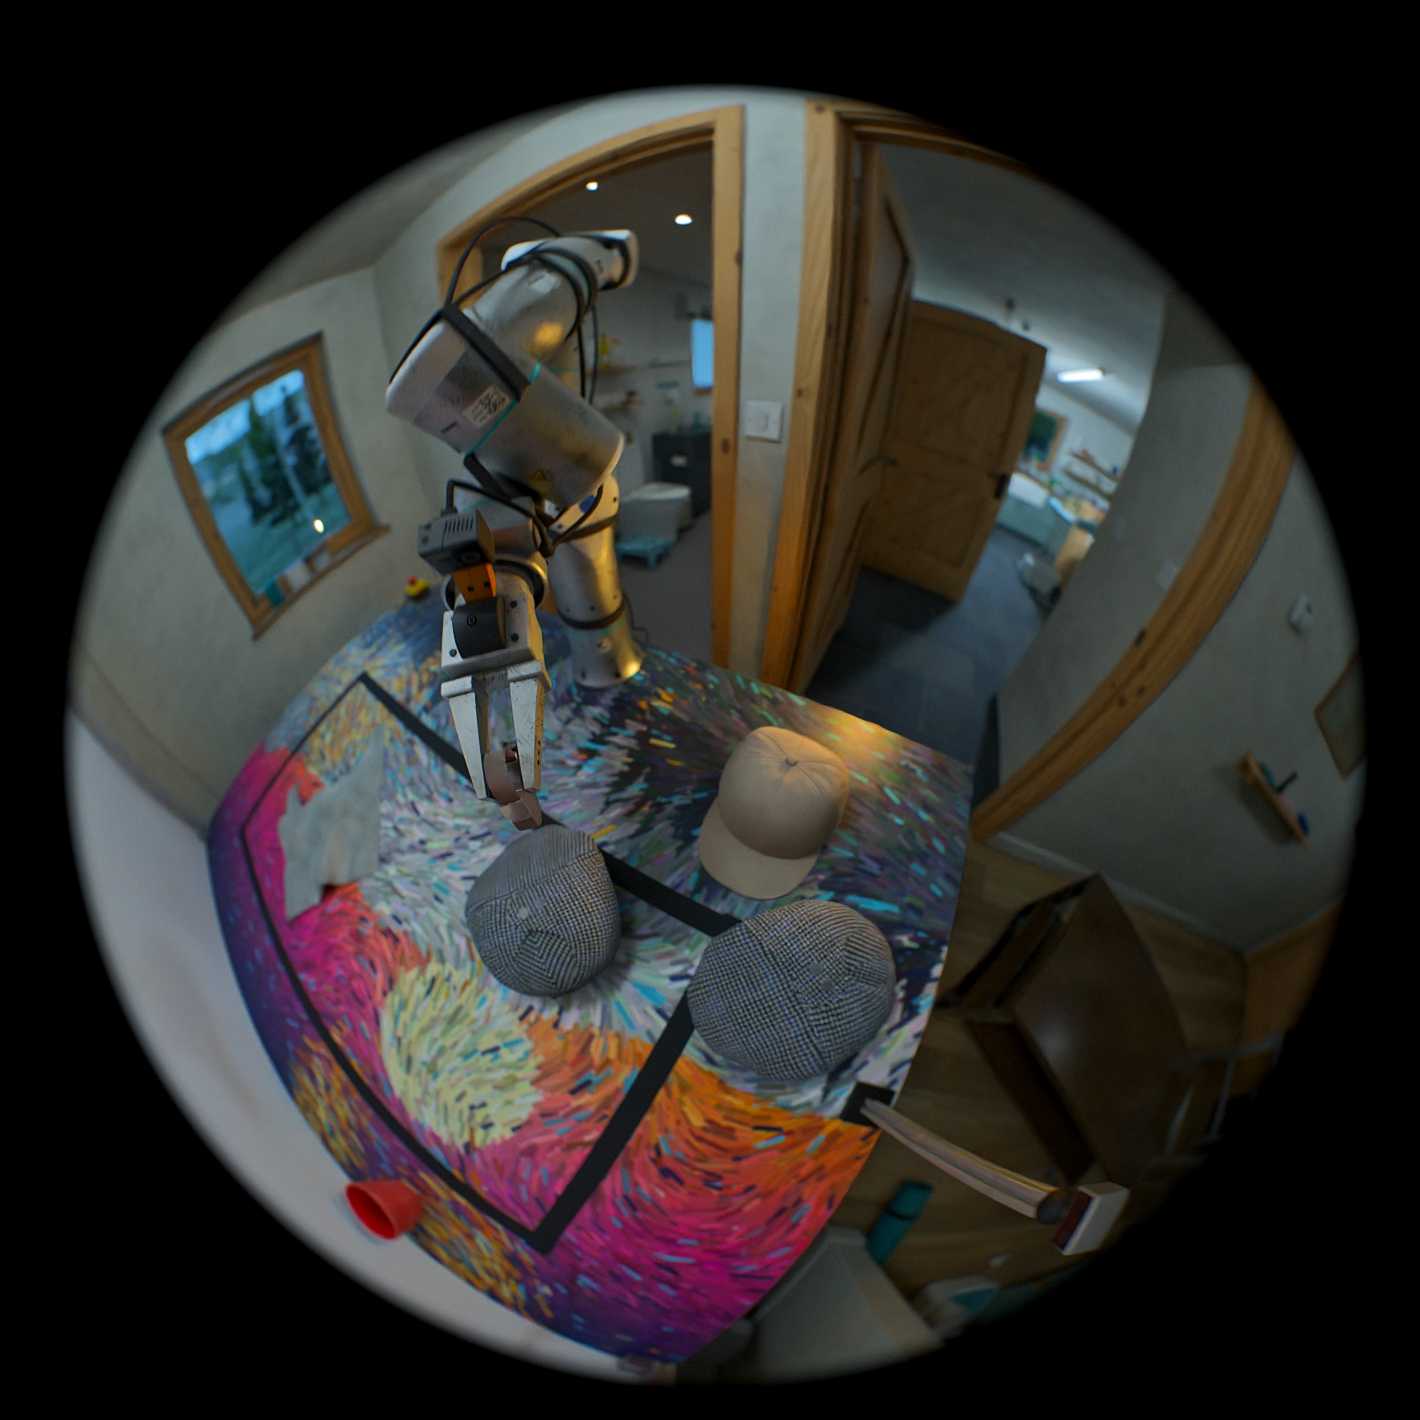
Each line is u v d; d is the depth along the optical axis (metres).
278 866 0.430
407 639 0.865
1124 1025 0.434
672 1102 0.322
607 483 0.448
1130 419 1.298
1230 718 0.360
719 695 0.717
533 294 0.140
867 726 0.676
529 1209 0.185
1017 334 0.795
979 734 1.629
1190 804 0.577
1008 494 3.321
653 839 0.543
